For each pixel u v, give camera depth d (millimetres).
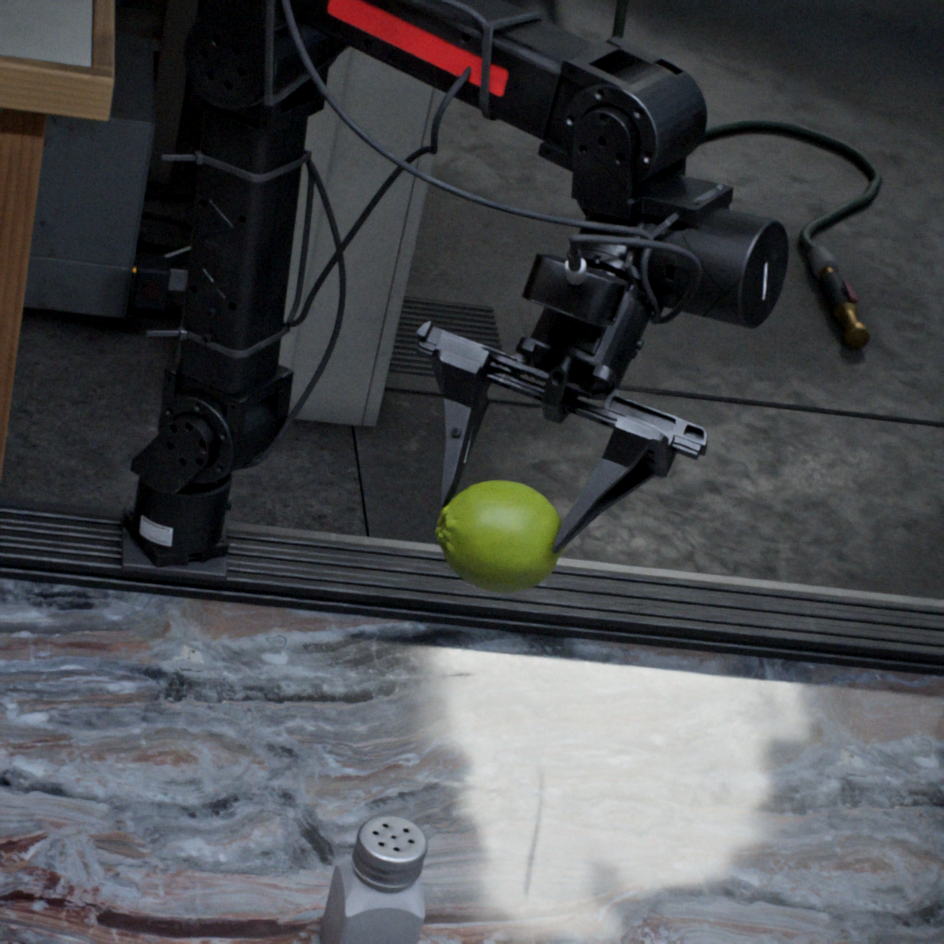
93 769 1582
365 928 1440
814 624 1839
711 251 1422
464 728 1690
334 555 1791
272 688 1685
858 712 1793
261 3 1501
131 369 3453
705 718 1752
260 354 1654
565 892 1573
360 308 3349
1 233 2322
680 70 1454
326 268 1623
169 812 1563
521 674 1752
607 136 1417
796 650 1827
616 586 1829
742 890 1608
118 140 3374
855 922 1604
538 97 1445
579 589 1817
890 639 1843
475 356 1441
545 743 1693
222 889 1515
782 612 1845
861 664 1837
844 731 1771
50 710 1621
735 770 1710
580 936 1543
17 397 3339
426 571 1796
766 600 1851
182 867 1524
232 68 1530
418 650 1752
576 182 1438
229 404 1649
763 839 1655
